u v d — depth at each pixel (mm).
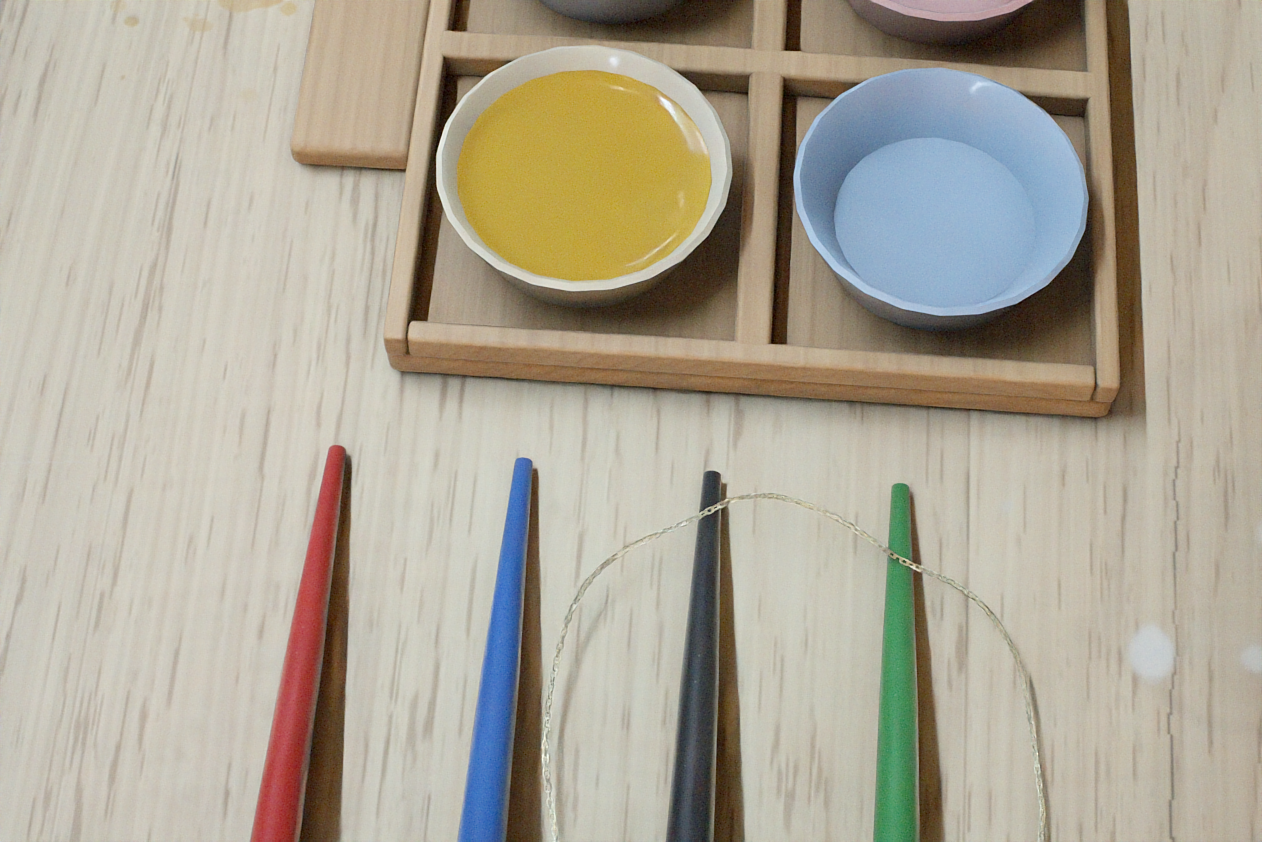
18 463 406
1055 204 411
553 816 377
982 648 390
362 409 410
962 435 408
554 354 404
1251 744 382
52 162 434
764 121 423
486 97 417
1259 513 401
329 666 389
